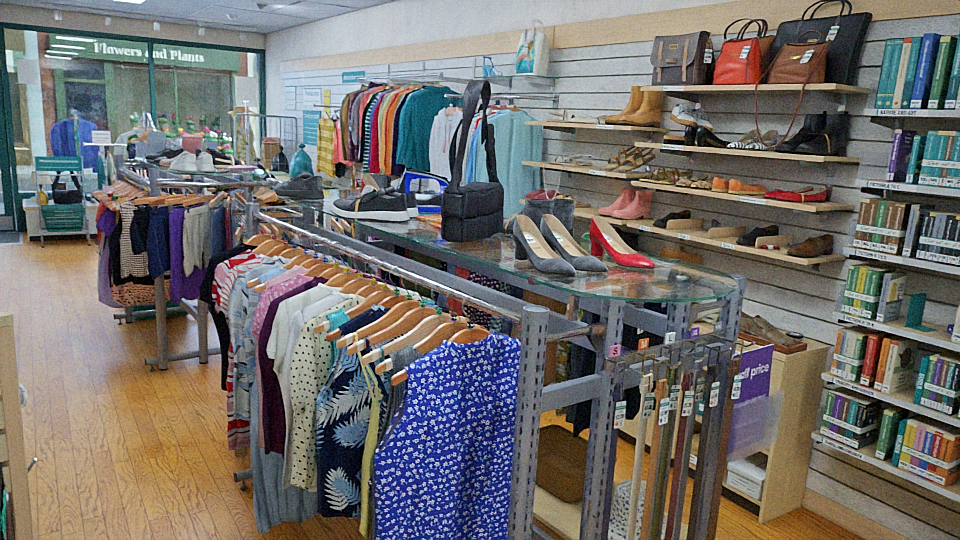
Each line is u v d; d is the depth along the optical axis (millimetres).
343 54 7349
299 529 2814
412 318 1830
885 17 2737
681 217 3537
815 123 2900
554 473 2501
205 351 4538
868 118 2832
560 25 4378
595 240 1945
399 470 1636
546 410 1545
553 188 4576
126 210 4253
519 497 1545
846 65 2792
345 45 7362
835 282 3001
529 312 1455
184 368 4462
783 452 3014
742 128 3334
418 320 1842
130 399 3951
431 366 1630
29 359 4465
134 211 3900
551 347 2539
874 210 2638
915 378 2753
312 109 8298
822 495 3124
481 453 1768
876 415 2796
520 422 1511
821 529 3029
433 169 5087
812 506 3164
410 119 5087
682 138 3451
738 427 1943
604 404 1657
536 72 4357
